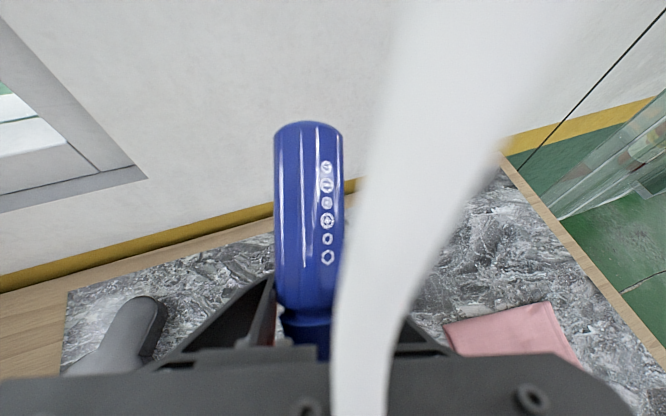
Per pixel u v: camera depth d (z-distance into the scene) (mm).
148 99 203
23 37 153
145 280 322
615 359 302
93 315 301
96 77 181
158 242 349
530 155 534
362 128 308
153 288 318
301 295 101
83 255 320
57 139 230
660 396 287
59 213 260
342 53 227
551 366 54
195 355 83
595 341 310
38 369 275
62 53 165
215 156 269
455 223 377
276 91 234
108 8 156
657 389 290
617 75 404
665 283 1454
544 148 530
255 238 354
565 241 372
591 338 312
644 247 1554
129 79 188
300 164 103
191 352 88
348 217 375
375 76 257
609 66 378
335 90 254
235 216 361
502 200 400
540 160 573
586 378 53
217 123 240
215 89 215
